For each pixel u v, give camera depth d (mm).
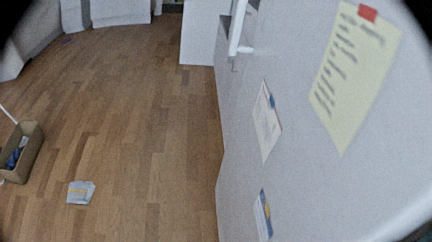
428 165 92
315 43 242
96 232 881
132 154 1219
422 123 98
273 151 393
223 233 826
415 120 106
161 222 987
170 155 1256
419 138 102
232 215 691
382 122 144
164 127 1395
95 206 968
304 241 261
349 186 188
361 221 162
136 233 926
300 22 273
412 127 109
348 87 188
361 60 162
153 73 1812
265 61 433
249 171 535
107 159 1167
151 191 1087
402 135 121
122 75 1750
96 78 1691
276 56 374
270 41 399
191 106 1567
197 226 1003
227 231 754
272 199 386
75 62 1880
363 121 170
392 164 132
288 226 314
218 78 1510
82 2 2219
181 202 1075
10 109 1300
